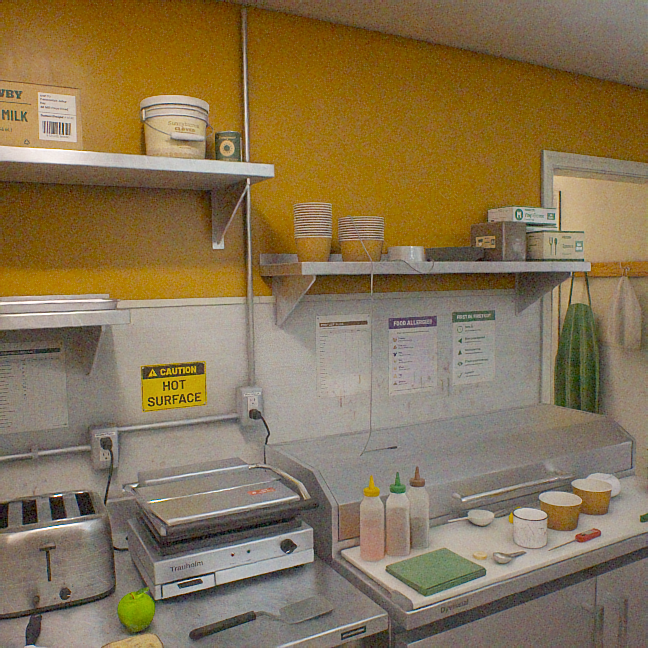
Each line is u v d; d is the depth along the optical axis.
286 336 2.055
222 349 1.955
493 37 2.214
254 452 2.026
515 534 1.628
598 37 2.213
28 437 1.706
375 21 2.065
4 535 1.332
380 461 1.791
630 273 3.368
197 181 1.726
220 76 1.900
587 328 3.597
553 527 1.715
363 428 2.216
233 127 1.929
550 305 2.605
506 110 2.444
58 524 1.384
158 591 1.390
